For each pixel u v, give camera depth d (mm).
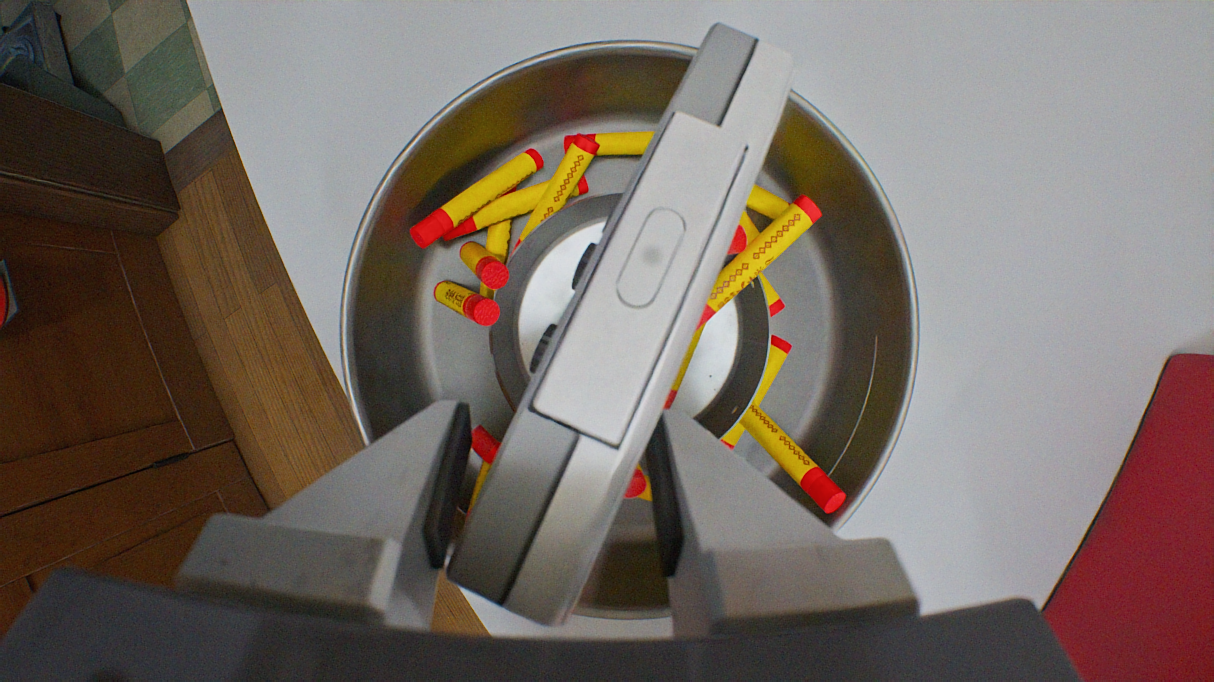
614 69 227
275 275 1031
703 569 58
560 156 297
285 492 1054
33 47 900
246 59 296
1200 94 287
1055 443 302
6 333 592
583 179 284
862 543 61
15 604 453
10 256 635
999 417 302
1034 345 299
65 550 561
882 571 57
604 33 294
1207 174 290
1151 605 228
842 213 247
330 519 62
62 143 717
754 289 256
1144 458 283
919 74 292
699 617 57
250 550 52
